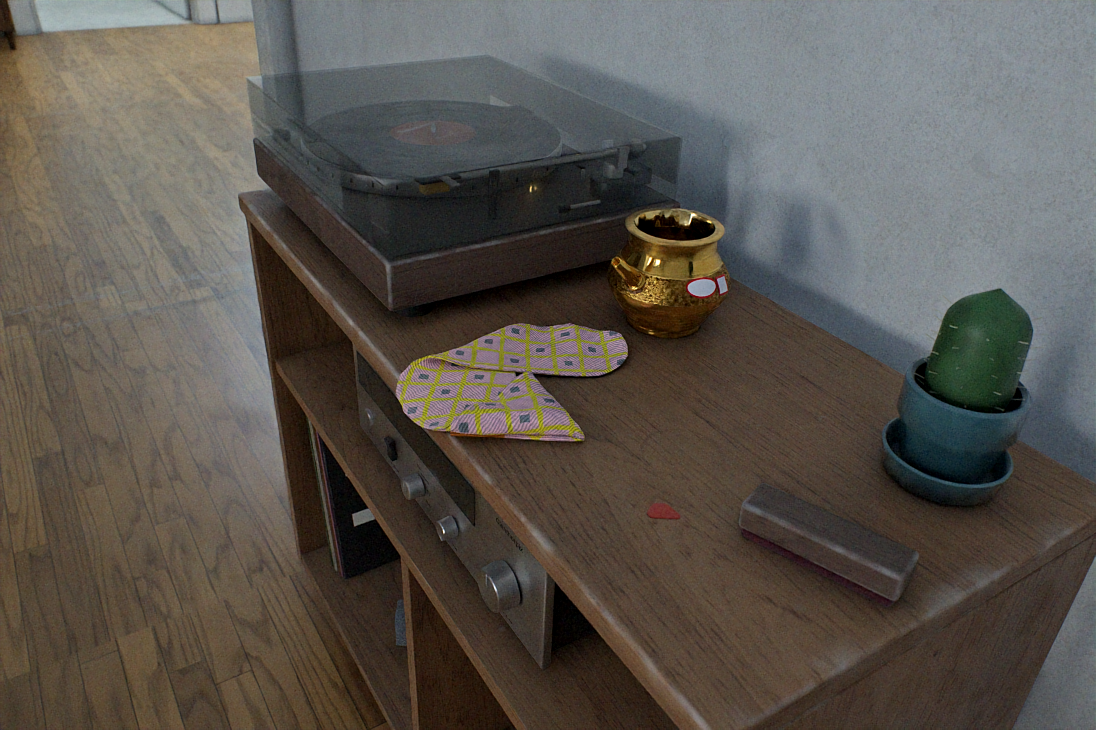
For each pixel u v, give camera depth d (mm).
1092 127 672
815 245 939
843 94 860
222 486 1754
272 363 1229
